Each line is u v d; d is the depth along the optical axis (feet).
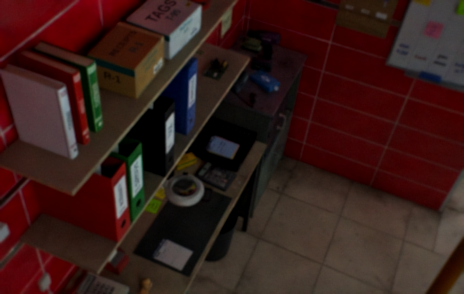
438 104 10.212
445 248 11.257
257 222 11.316
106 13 5.907
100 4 5.747
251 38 10.452
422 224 11.630
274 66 10.155
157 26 6.045
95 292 7.160
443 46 9.423
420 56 9.700
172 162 6.621
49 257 6.643
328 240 11.146
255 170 9.766
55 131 4.857
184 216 8.217
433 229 11.564
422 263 10.959
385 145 11.315
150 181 6.494
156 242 7.864
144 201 6.282
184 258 7.710
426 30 9.316
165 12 6.246
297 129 12.005
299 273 10.561
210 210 8.332
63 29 5.289
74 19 5.400
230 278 10.365
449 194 11.479
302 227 11.318
